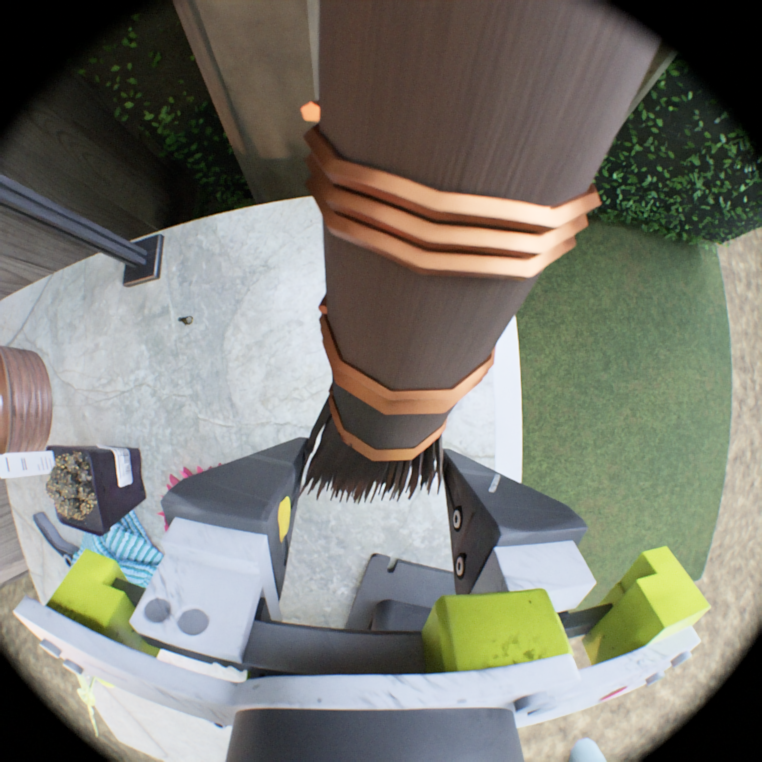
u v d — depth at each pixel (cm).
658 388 110.0
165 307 34.1
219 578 5.6
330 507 33.4
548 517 7.2
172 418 34.2
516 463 32.7
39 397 32.9
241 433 33.8
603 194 88.9
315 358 33.3
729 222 75.0
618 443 111.7
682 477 109.8
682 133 46.2
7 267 40.7
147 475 34.6
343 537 33.4
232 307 33.6
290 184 46.5
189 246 33.9
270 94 27.0
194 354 34.0
